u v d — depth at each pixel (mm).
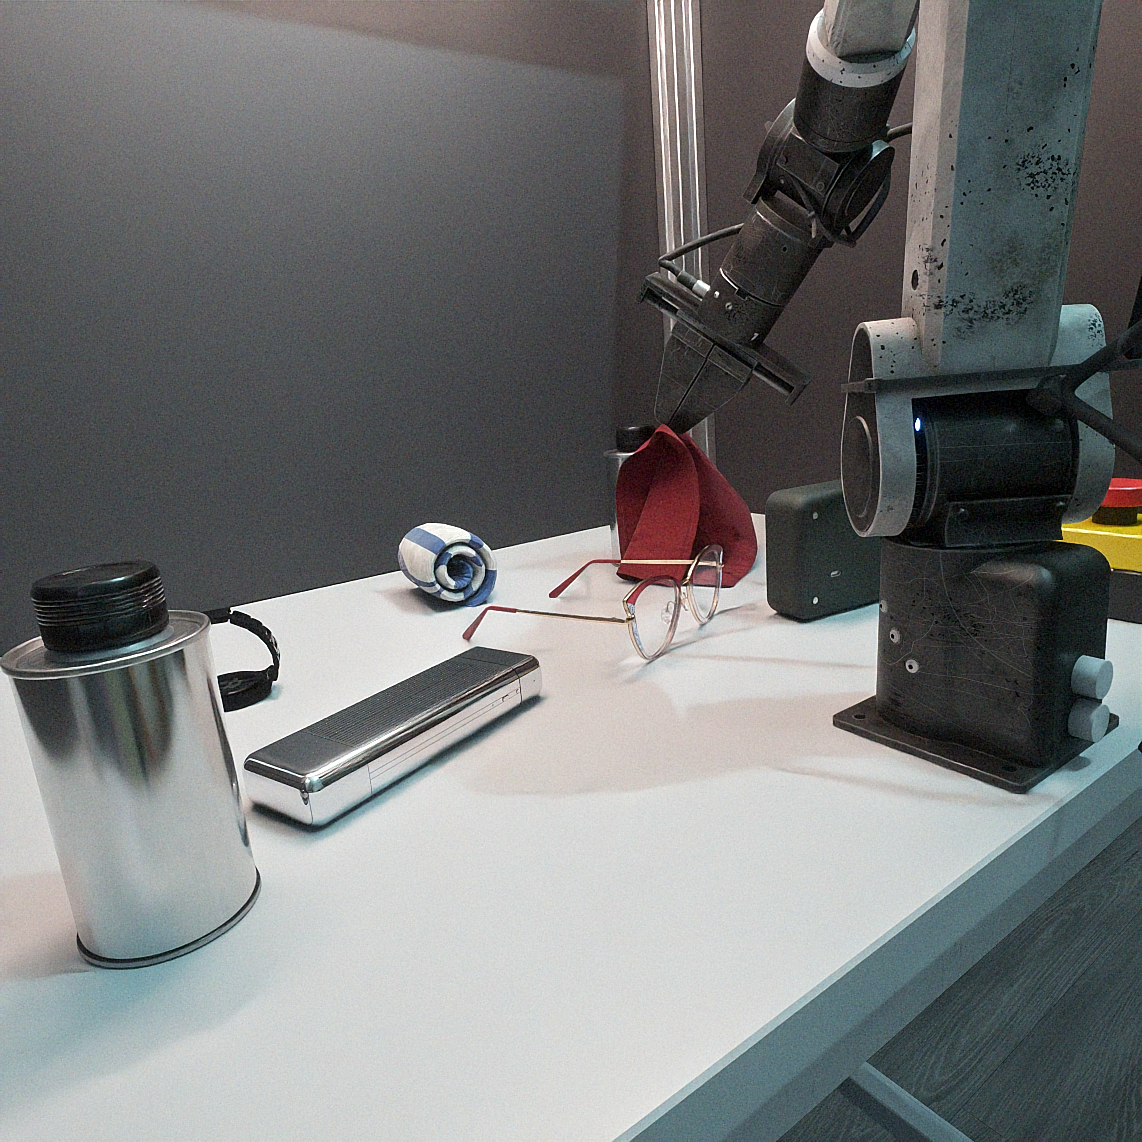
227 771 271
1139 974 1303
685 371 635
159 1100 205
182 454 649
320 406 708
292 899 282
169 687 246
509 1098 197
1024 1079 1136
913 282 324
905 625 349
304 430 703
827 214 528
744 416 899
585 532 886
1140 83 547
